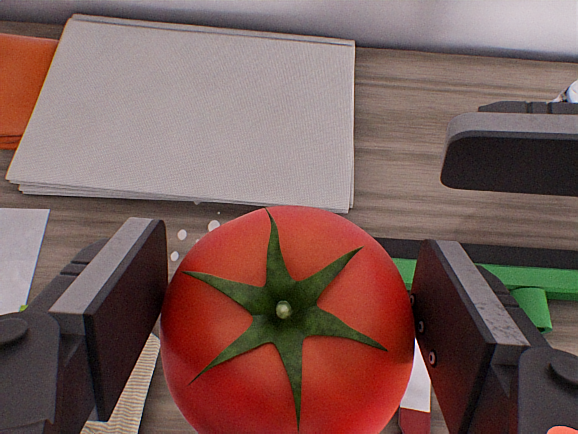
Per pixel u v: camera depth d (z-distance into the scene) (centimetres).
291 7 48.6
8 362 5.4
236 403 8.1
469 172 10.7
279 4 48.3
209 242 9.7
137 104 43.5
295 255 9.2
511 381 6.2
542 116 9.4
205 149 41.9
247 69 46.0
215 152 41.8
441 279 8.6
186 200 41.9
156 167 40.8
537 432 5.0
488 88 49.5
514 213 43.3
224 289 8.7
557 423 5.2
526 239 42.2
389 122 47.0
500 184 10.9
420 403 35.3
